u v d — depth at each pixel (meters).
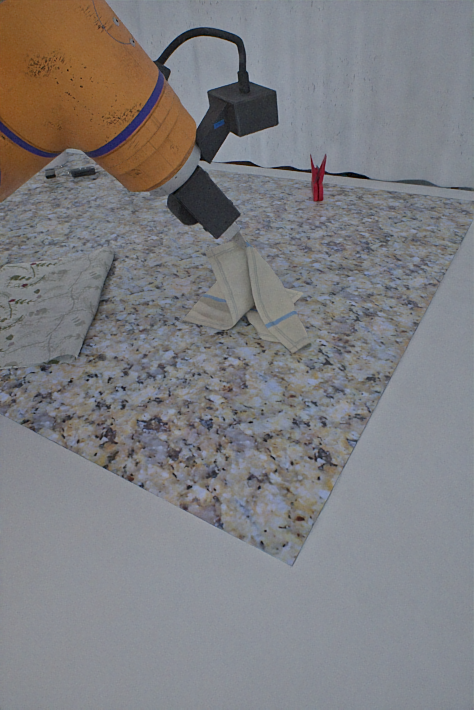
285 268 0.712
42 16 0.323
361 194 0.950
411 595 0.322
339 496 0.388
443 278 0.665
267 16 0.966
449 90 0.878
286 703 0.277
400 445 0.428
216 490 0.397
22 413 0.487
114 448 0.441
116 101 0.374
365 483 0.397
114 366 0.542
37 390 0.516
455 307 0.604
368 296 0.633
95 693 0.286
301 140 1.078
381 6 0.860
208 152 0.473
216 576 0.340
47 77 0.350
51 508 0.395
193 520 0.378
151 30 1.118
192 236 0.829
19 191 1.098
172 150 0.421
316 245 0.770
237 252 0.571
